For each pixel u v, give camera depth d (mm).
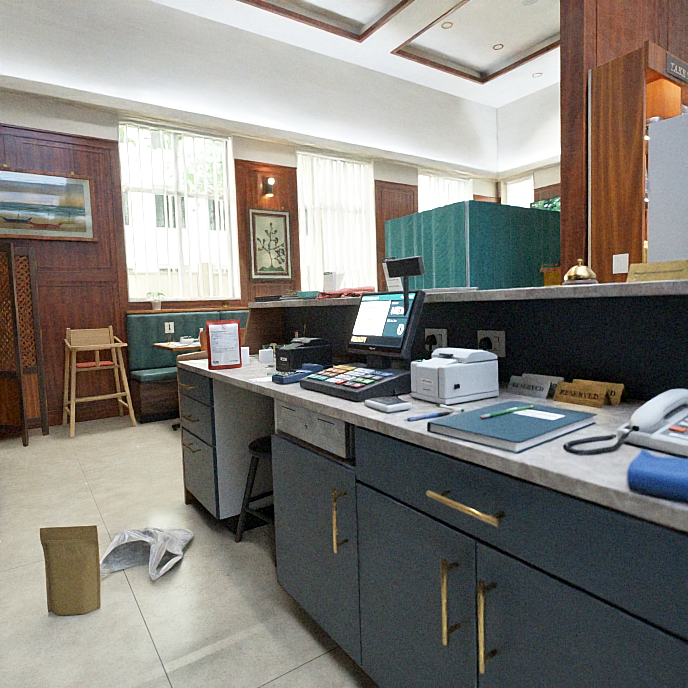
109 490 2842
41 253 4438
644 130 2218
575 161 2463
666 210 1718
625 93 2263
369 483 1176
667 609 635
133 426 4378
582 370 1373
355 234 6450
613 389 1224
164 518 2435
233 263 5620
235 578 1874
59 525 2395
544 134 7257
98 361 4283
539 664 805
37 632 1594
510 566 841
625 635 683
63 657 1474
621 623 686
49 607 1700
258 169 5598
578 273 1238
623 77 2265
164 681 1366
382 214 6659
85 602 1681
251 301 5617
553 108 7111
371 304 1636
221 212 20600
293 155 5860
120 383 4855
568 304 1394
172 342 4494
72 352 4161
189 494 2602
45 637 1568
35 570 1981
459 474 927
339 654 1448
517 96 7493
